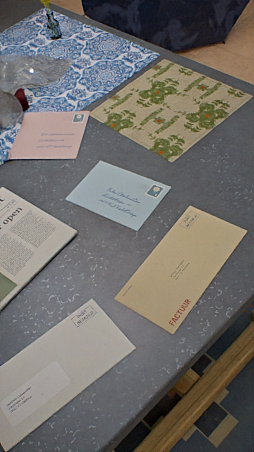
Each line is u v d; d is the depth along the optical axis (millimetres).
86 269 778
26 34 1297
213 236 776
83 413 633
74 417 632
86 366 671
